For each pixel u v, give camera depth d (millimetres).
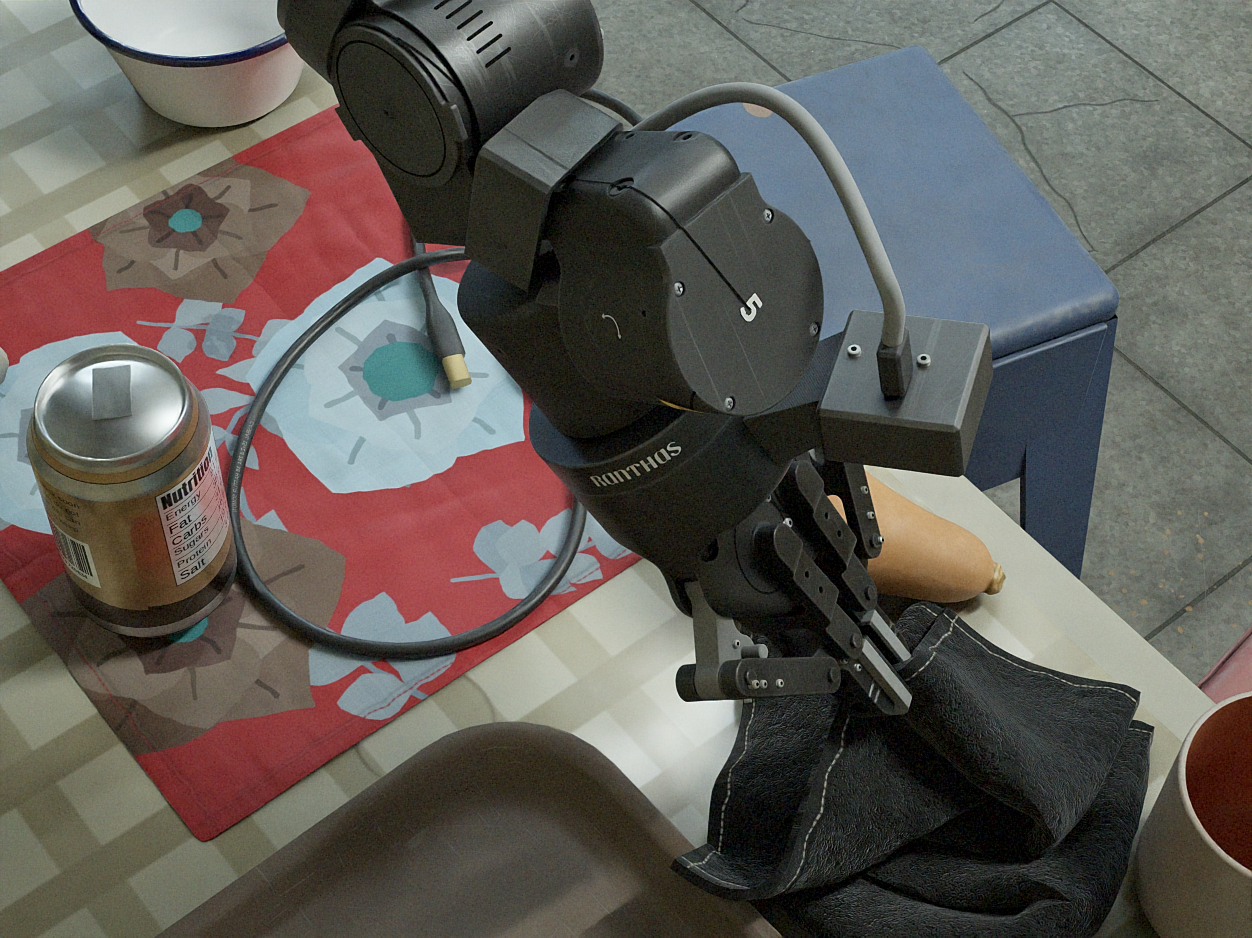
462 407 915
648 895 776
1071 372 1409
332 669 833
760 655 674
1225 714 751
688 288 561
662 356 565
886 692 739
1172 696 839
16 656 834
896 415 604
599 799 787
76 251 964
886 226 1406
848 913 751
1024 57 2153
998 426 1421
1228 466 1841
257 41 1050
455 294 954
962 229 1407
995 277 1382
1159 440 1856
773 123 1463
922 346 619
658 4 2186
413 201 615
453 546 871
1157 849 749
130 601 805
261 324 941
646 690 833
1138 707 835
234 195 989
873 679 734
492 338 621
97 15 997
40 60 1042
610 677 836
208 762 807
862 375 616
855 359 621
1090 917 743
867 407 608
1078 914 739
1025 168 2056
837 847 744
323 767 808
